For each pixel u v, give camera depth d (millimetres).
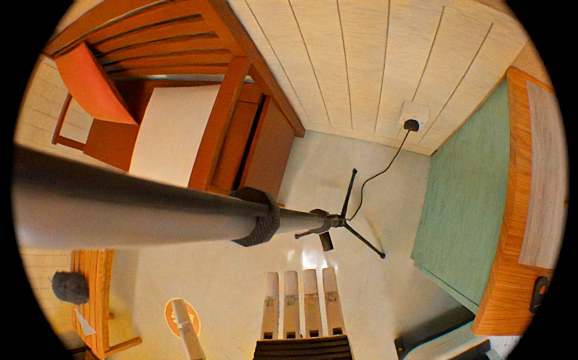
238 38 532
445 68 465
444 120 701
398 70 549
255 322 1149
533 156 305
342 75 661
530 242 286
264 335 192
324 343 161
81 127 1358
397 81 598
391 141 1051
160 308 1315
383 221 1075
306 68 679
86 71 663
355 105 827
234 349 1151
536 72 301
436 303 937
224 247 1261
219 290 1229
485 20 276
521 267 285
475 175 526
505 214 328
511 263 295
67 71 678
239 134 803
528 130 315
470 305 372
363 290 1044
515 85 331
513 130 335
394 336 961
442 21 337
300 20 476
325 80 718
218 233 84
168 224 57
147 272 1381
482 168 488
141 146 783
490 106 469
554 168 284
